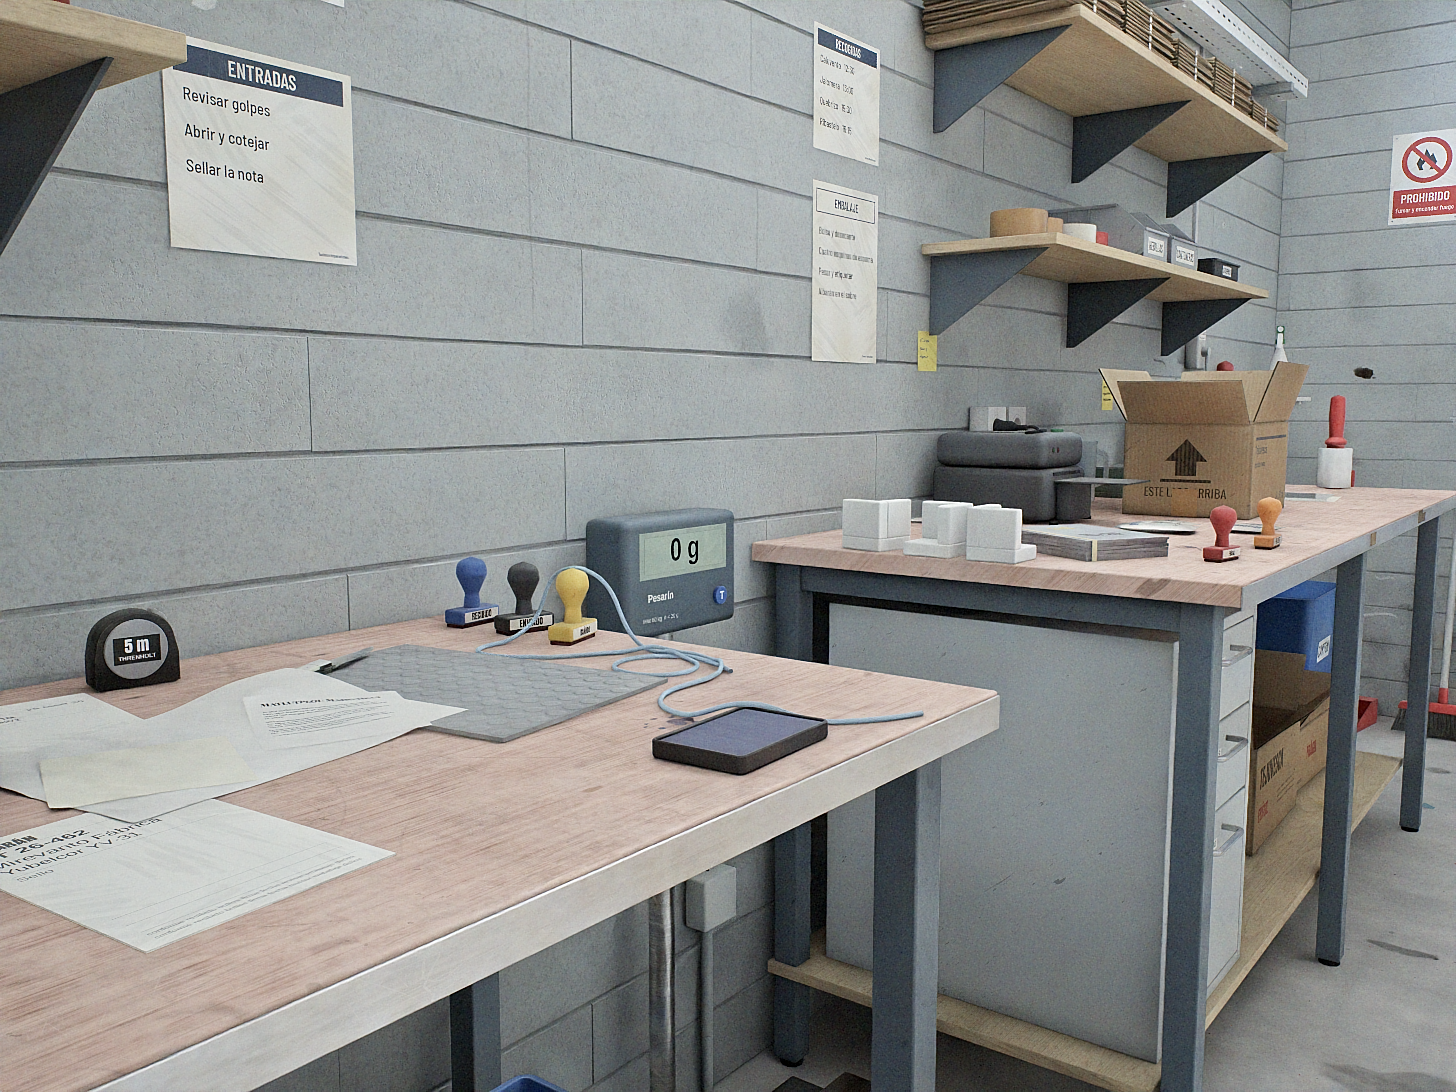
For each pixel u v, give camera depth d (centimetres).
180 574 120.3
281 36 124.9
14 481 107.6
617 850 68.9
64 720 96.6
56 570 111.0
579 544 164.6
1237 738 186.4
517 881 64.4
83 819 73.7
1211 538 199.8
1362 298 423.6
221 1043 49.6
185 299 118.8
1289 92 392.8
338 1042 54.1
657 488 176.4
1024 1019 182.7
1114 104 271.7
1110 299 282.2
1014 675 178.7
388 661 117.0
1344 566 231.6
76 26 80.2
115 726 94.8
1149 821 168.4
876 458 224.8
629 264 168.5
